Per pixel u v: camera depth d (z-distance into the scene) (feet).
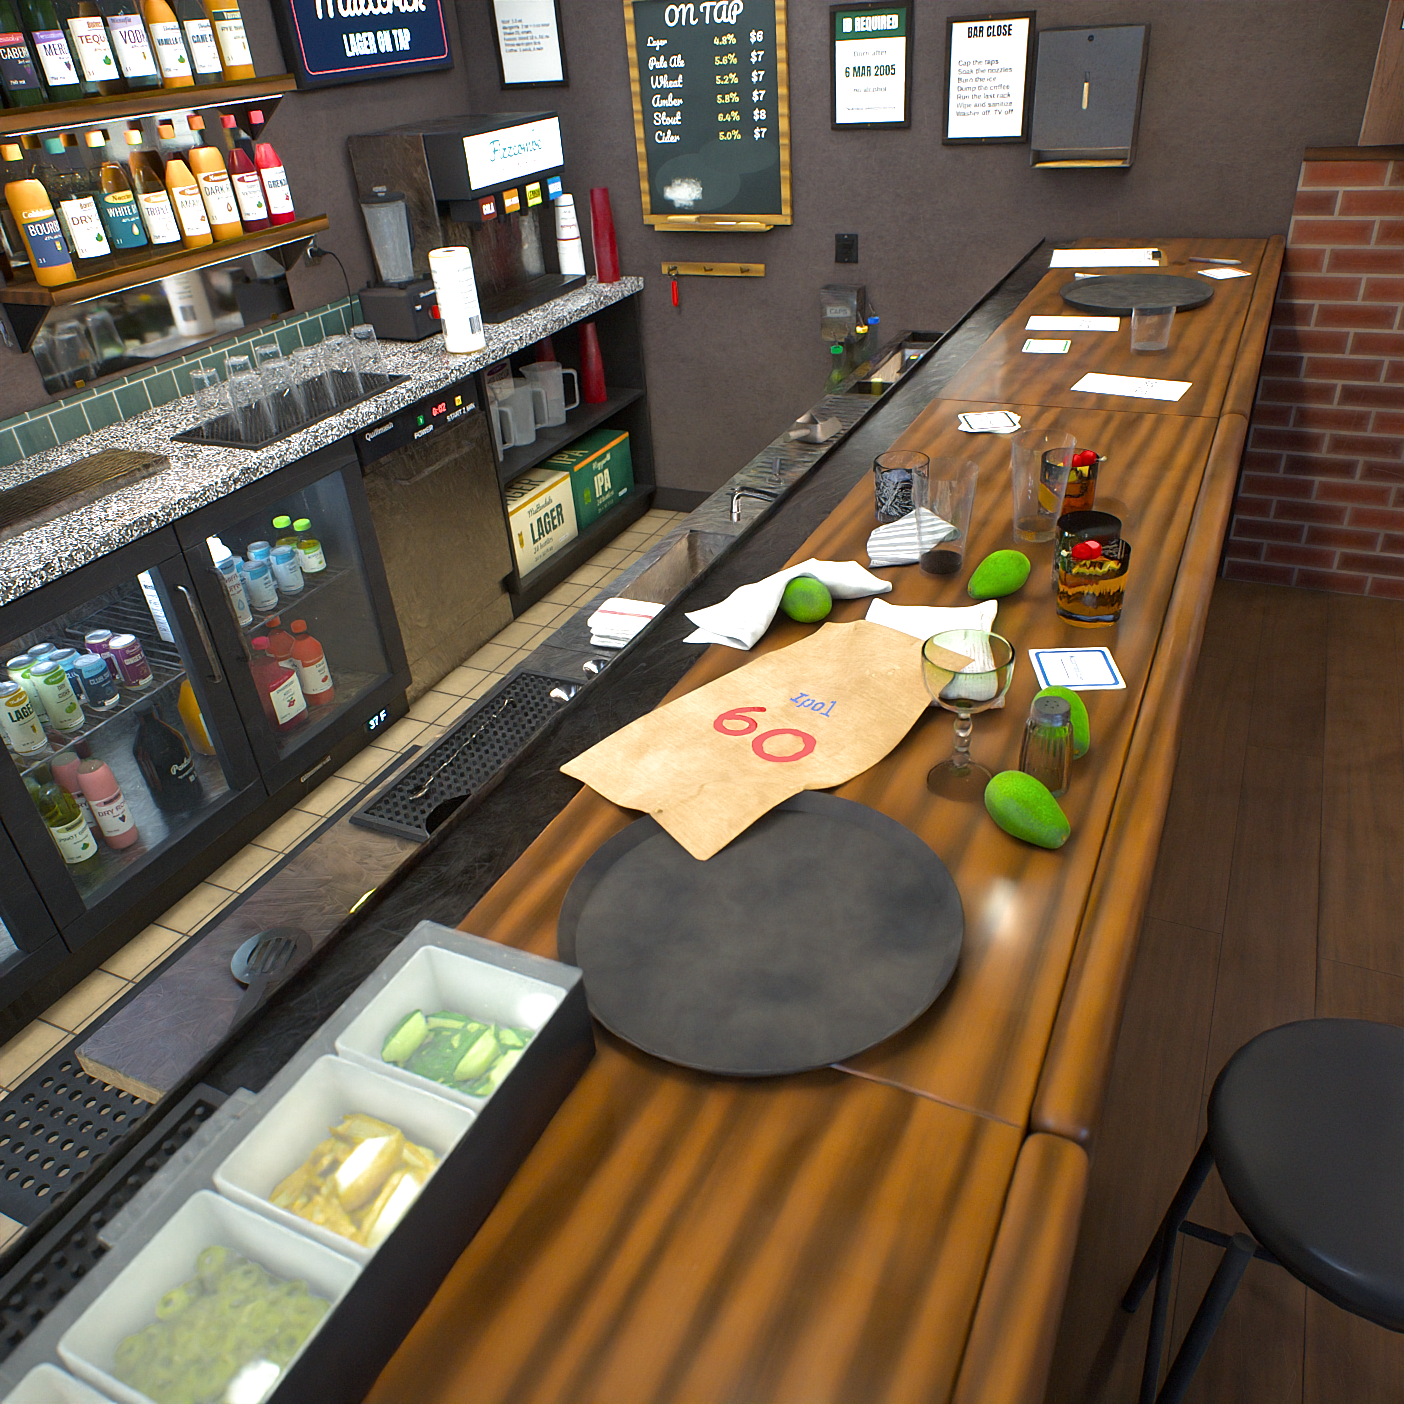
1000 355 7.923
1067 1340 5.609
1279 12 9.631
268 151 10.237
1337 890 8.128
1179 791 9.219
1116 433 6.455
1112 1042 2.804
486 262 12.378
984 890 3.329
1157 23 10.037
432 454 10.681
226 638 8.737
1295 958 7.612
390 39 11.750
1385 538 11.361
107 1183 2.699
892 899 3.306
